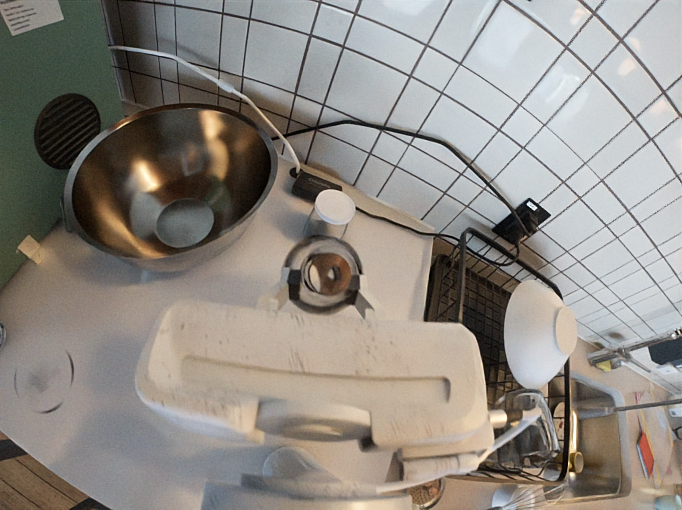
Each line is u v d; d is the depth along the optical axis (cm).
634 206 31.8
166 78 42.2
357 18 28.0
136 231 34.4
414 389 12.5
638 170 27.1
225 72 39.7
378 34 29.2
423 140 41.2
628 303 49.4
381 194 53.9
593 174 32.0
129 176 34.2
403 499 7.3
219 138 39.5
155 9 29.7
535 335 35.1
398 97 36.6
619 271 43.7
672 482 50.3
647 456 51.1
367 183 52.7
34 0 12.5
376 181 51.6
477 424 10.8
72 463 18.1
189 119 36.1
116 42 35.5
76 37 19.3
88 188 26.1
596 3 15.4
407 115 38.5
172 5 29.3
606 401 69.5
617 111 23.1
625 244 38.1
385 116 39.9
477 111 33.7
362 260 46.5
